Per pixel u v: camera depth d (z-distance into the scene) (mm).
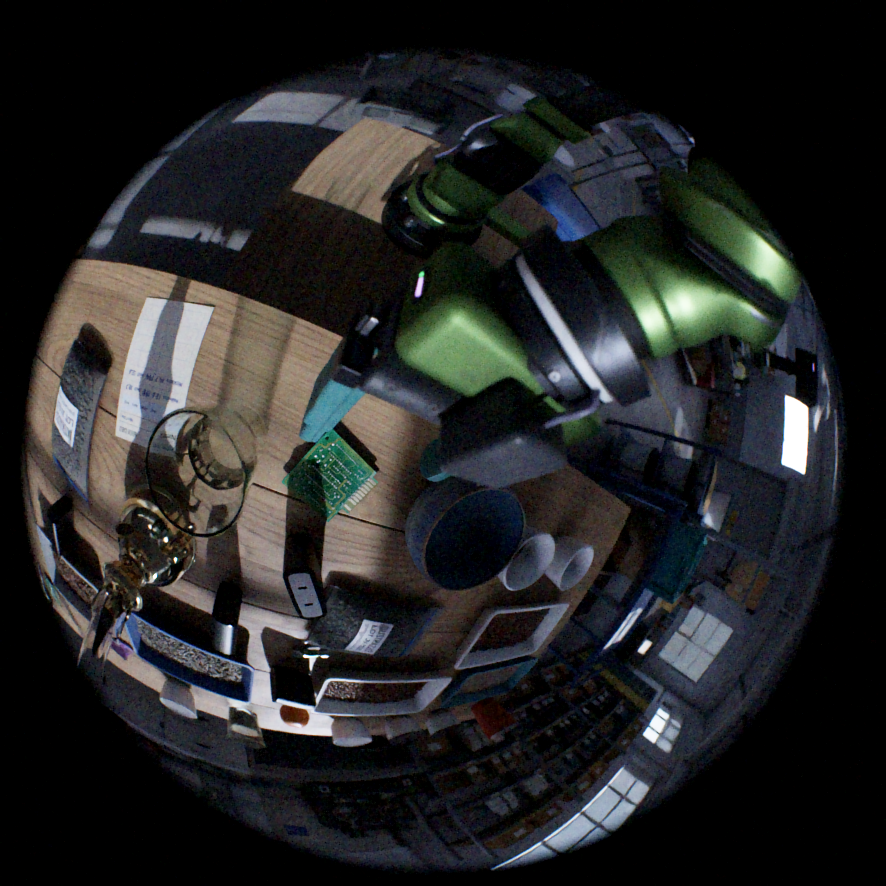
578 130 76
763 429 2513
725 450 3490
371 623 292
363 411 259
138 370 140
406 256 373
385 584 320
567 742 1597
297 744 1026
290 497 251
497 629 432
